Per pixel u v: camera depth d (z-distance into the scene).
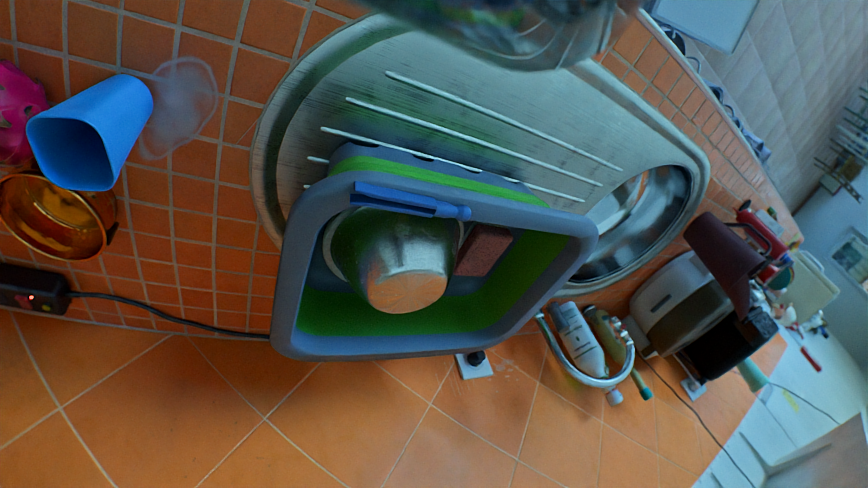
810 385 1.709
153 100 0.232
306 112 0.305
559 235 0.440
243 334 0.477
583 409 0.745
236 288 0.413
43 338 0.280
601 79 0.396
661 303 0.860
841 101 2.971
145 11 0.187
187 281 0.373
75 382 0.278
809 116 2.810
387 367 0.605
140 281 0.342
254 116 0.283
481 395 0.655
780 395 1.350
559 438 0.645
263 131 0.293
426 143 0.380
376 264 0.325
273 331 0.303
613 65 0.390
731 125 0.581
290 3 0.235
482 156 0.421
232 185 0.318
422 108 0.349
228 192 0.320
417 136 0.370
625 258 0.854
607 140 0.483
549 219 0.338
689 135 0.547
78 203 0.246
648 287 0.920
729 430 0.917
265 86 0.270
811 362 2.097
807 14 1.753
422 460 0.487
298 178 0.348
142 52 0.204
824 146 3.672
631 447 0.701
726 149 0.634
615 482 0.599
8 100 0.132
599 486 0.577
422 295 0.363
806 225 4.914
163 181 0.281
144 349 0.376
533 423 0.652
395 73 0.312
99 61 0.190
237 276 0.400
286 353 0.337
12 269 0.232
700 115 0.521
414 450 0.496
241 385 0.432
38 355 0.262
